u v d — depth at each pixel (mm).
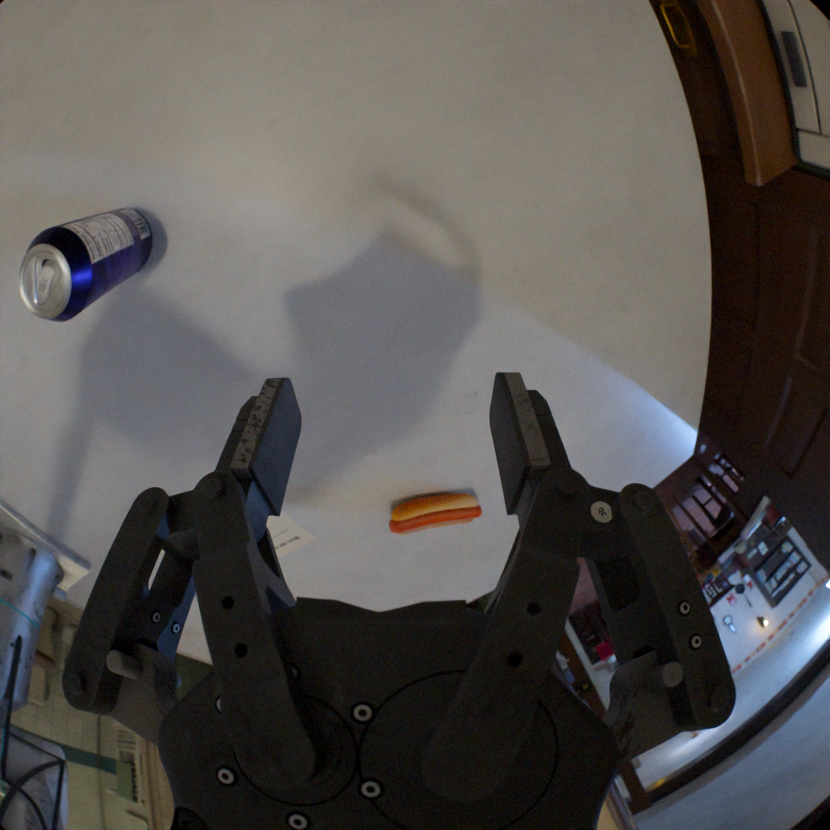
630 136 254
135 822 743
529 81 213
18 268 177
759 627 3380
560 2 156
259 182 226
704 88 235
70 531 359
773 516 1018
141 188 194
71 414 276
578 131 248
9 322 197
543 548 63
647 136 255
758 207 430
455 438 433
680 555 58
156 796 481
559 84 216
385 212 267
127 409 297
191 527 73
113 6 75
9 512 294
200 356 294
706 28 140
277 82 180
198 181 209
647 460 615
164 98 157
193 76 154
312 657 51
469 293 329
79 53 91
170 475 357
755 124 198
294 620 56
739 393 849
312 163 229
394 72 195
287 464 105
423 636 54
